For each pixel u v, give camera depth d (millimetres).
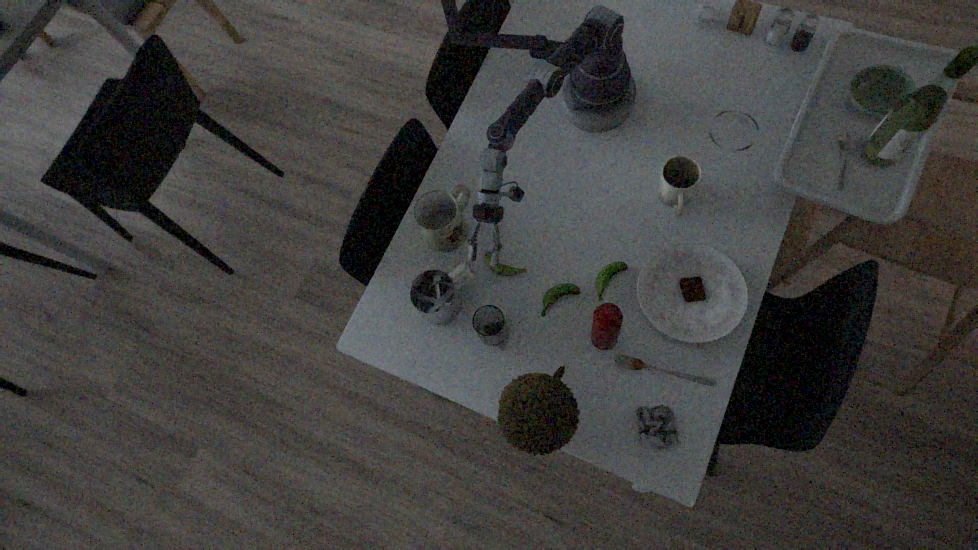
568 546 1881
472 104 1565
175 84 1838
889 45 1425
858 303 1265
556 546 1886
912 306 1992
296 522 2006
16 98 2764
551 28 1612
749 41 1524
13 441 2223
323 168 2449
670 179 1420
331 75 2598
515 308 1369
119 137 1679
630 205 1417
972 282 1452
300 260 2324
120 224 2478
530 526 1913
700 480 1206
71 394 2256
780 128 1435
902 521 1798
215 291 2324
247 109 2592
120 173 1750
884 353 1954
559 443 1163
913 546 1776
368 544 1955
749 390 1534
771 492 1862
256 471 2077
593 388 1289
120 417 2203
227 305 2298
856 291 1287
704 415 1244
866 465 1855
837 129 1374
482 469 1987
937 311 1978
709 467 1805
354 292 2252
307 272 2303
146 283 2373
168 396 2207
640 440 1243
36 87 2774
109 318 2342
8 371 2319
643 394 1273
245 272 2335
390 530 1961
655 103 1499
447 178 1502
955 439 1852
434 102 1574
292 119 2547
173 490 2091
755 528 1835
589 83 1377
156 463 2130
